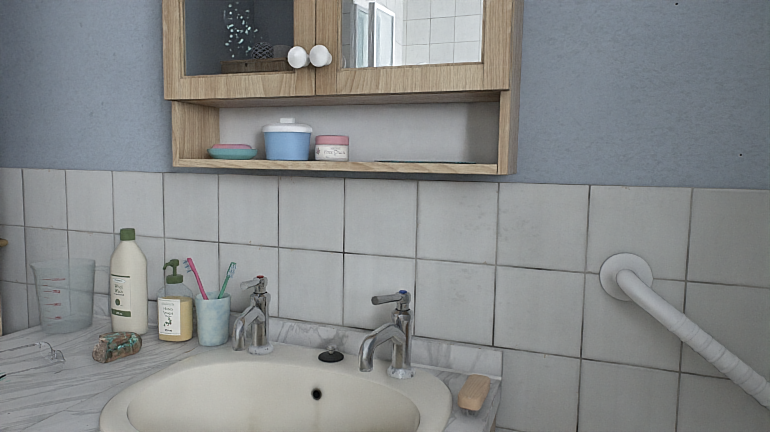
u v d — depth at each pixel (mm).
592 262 890
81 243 1295
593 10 865
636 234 864
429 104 965
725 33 805
